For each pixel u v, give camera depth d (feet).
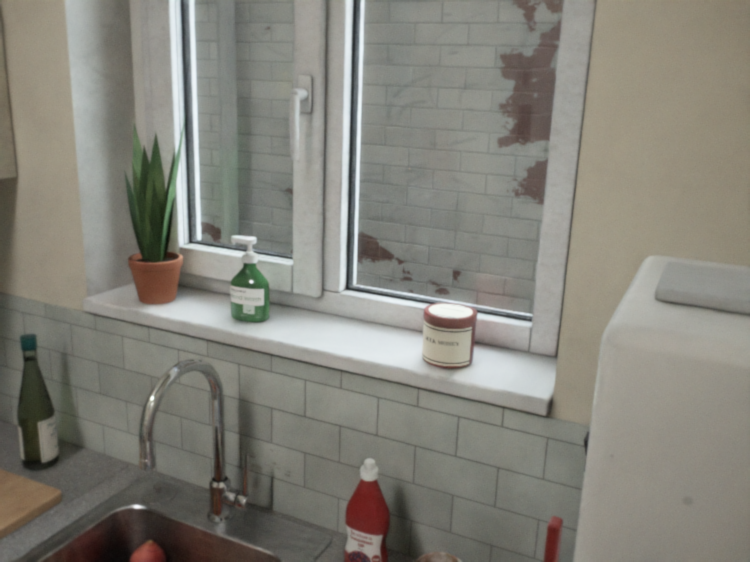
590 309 3.576
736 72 3.071
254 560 4.426
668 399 1.853
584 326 3.609
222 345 4.647
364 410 4.280
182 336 4.781
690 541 1.913
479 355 4.281
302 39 4.445
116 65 5.047
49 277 5.251
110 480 5.074
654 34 3.174
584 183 3.450
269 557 4.369
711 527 1.880
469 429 4.001
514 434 3.888
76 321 5.199
